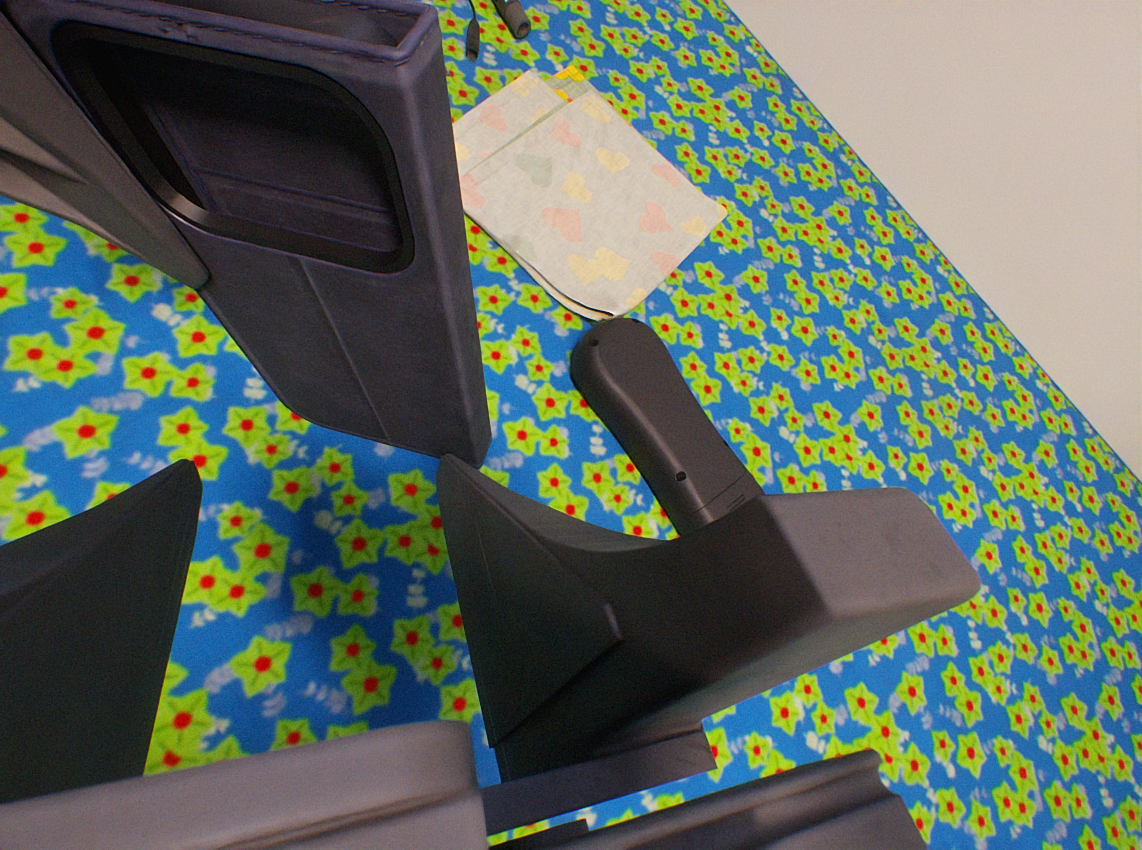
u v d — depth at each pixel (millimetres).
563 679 79
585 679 75
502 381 316
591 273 355
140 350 261
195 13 89
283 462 266
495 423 307
